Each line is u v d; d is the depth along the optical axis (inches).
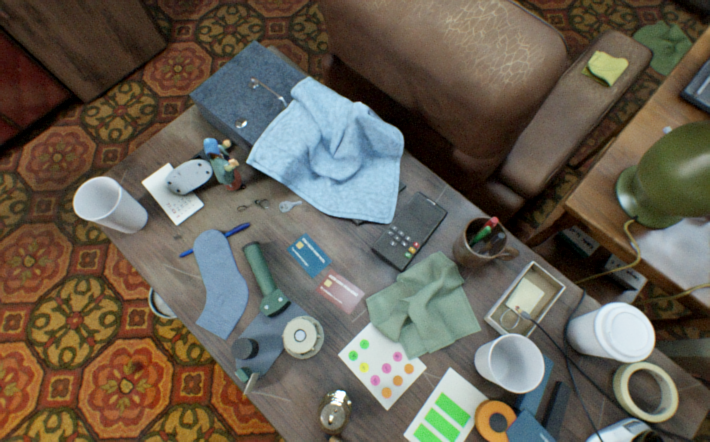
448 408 27.19
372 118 29.18
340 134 31.07
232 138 33.82
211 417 53.36
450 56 26.18
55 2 56.14
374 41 29.82
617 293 47.77
